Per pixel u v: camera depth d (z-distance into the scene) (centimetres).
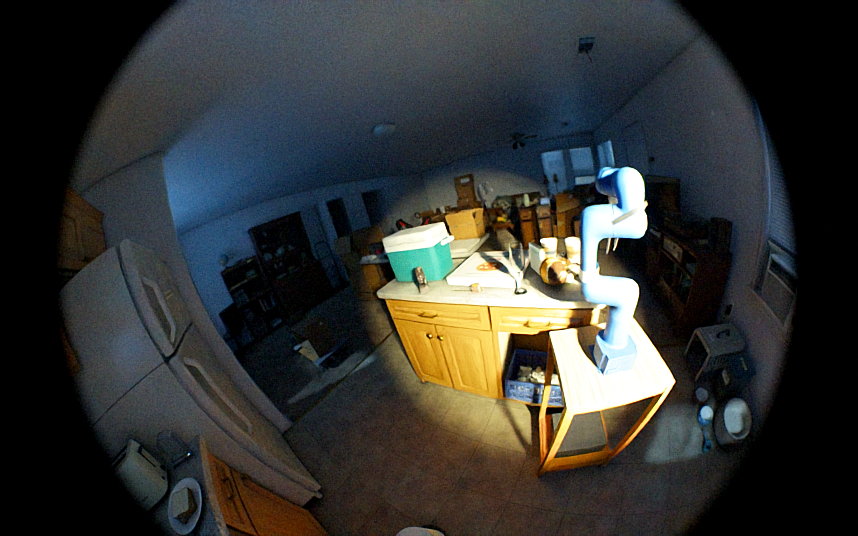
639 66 68.0
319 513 62.5
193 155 85.1
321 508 66.1
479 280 96.1
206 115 61.2
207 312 94.6
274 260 336.2
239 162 147.0
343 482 85.8
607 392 39.5
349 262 339.1
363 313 313.6
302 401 161.2
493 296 85.9
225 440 45.1
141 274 30.1
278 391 178.1
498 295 85.4
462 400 134.7
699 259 66.1
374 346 226.9
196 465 21.7
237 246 298.4
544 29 65.4
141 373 22.7
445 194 771.5
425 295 105.1
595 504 38.5
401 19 59.6
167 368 33.6
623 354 40.8
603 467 54.4
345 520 60.2
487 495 67.8
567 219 358.3
